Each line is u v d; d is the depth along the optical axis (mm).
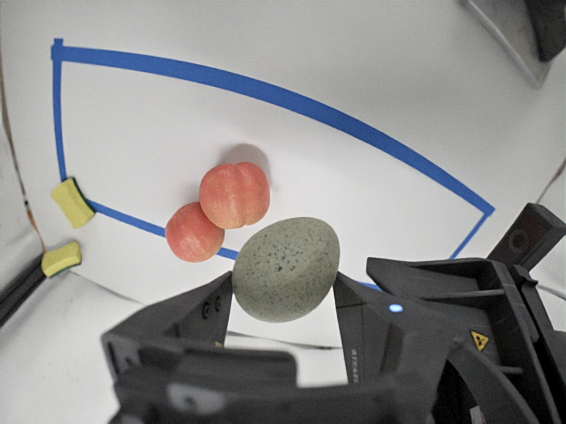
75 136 236
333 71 207
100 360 307
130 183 282
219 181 206
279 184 284
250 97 225
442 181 273
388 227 319
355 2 161
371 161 263
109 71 194
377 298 76
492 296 69
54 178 273
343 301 102
